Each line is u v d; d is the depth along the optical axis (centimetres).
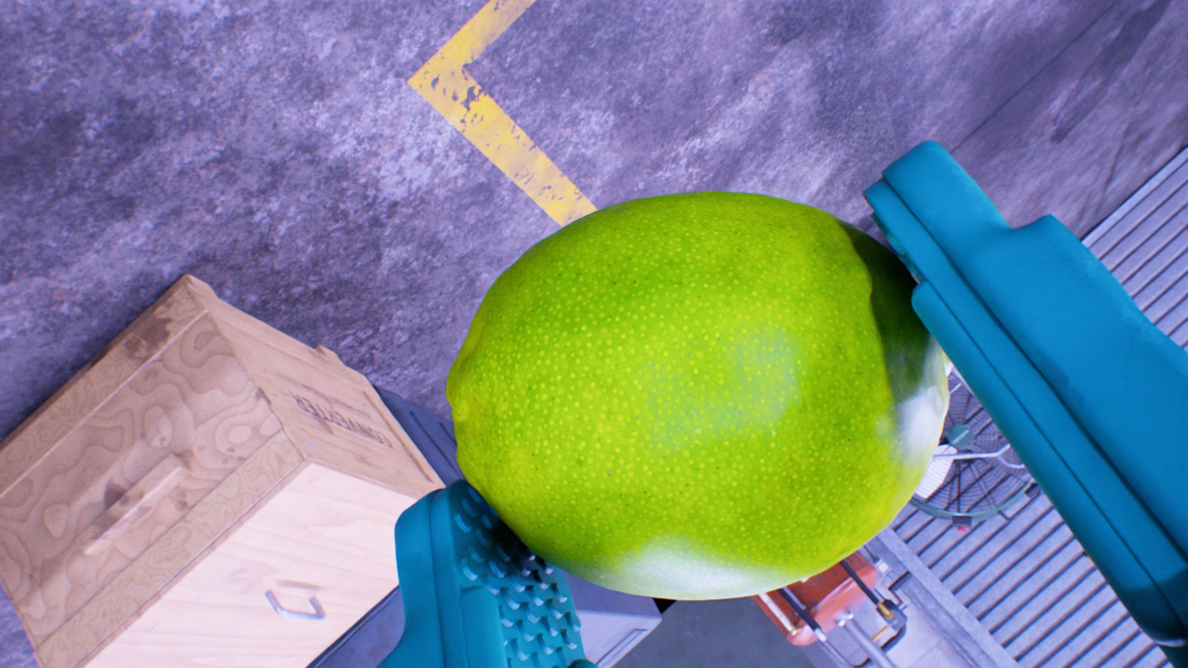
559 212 232.3
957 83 313.2
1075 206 494.4
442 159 195.9
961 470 542.9
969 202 12.9
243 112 160.3
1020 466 382.5
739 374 13.4
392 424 210.0
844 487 14.0
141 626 158.9
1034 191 437.7
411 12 166.4
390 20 165.0
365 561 190.4
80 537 160.4
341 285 204.2
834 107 276.3
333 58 163.4
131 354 169.5
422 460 208.4
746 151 264.3
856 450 13.8
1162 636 9.1
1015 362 11.2
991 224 12.5
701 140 247.4
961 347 11.8
